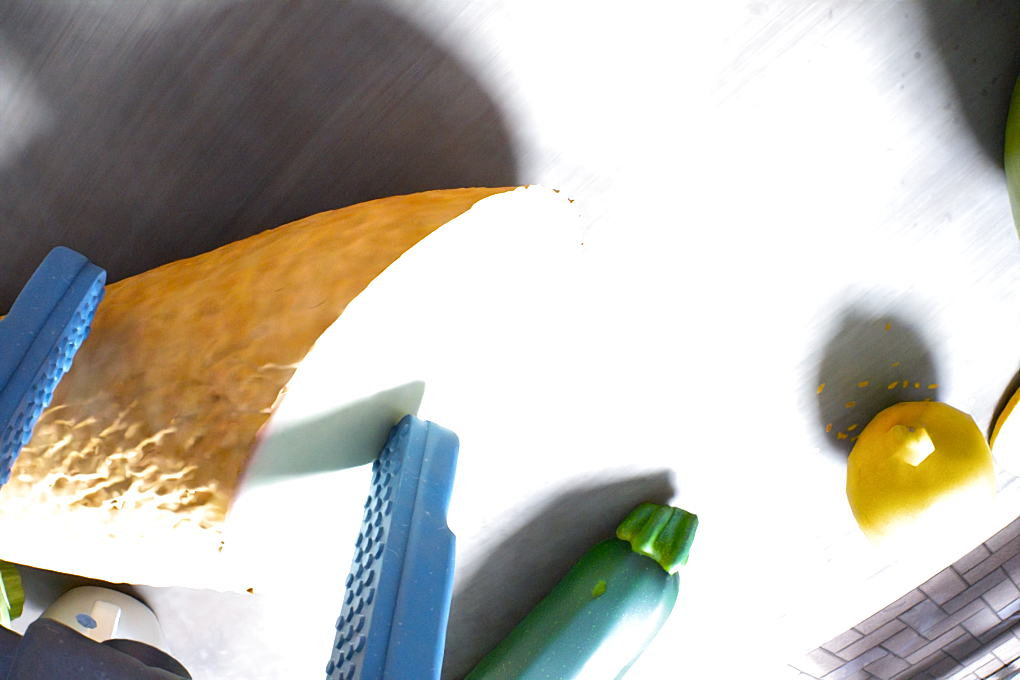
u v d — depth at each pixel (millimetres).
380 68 159
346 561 258
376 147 170
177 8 145
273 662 298
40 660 63
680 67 164
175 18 147
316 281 123
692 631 309
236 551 135
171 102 158
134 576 149
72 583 259
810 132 176
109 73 152
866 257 200
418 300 133
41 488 137
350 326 122
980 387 237
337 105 163
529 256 154
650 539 237
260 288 128
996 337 224
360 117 165
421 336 141
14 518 143
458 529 252
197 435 123
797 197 187
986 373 234
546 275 165
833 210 190
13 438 108
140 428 128
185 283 139
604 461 238
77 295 121
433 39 156
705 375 220
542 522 253
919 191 188
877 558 294
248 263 135
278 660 297
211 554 132
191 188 171
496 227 138
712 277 200
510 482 240
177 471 125
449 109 166
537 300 168
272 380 119
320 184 174
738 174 182
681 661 325
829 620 321
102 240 176
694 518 239
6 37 142
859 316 212
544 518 252
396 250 123
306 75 158
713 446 239
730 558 278
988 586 2024
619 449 235
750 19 158
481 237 136
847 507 268
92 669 66
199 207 174
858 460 216
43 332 113
